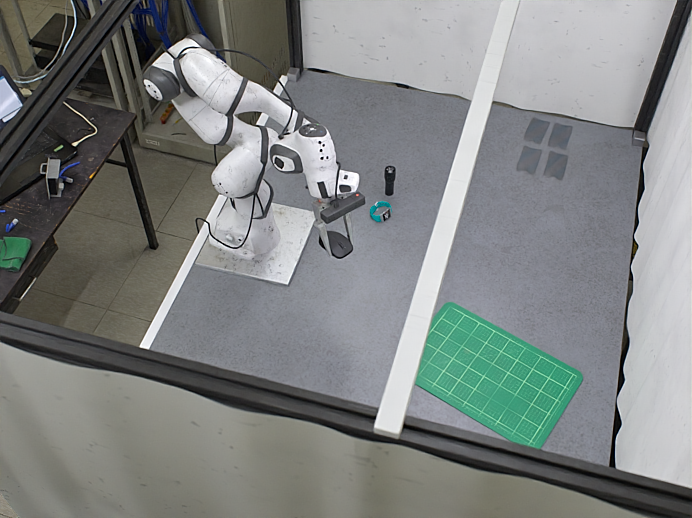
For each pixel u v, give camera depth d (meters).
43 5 4.927
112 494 1.637
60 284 3.654
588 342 2.476
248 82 2.226
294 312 2.548
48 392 1.350
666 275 2.090
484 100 1.585
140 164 4.108
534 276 2.629
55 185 2.917
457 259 2.672
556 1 2.754
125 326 3.516
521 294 2.586
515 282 2.614
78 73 1.703
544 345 2.470
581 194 2.844
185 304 2.568
